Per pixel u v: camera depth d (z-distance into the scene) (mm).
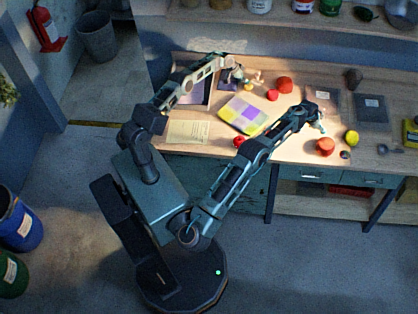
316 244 2532
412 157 1825
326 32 1921
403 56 1944
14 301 2440
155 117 1135
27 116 2915
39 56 2972
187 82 1688
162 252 2317
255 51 2121
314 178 1991
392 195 2057
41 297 2452
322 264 2456
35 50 2902
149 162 1269
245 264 2500
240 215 2687
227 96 2108
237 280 2448
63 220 2756
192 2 1720
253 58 2139
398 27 1587
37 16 2661
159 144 1972
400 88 2064
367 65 2056
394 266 2396
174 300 2158
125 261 2565
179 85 1671
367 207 2462
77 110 3306
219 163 2046
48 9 2986
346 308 2287
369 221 2401
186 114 2062
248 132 1945
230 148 1929
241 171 1352
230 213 2700
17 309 2409
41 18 2678
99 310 2393
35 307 2415
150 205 1332
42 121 3073
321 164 1849
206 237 1326
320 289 2370
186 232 1295
